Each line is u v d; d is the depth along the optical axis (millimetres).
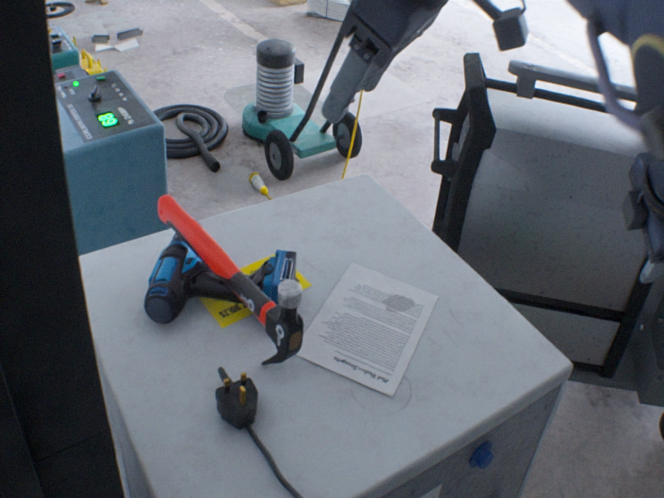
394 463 729
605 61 243
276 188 2761
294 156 2977
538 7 5351
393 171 2956
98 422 516
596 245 1657
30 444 480
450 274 1011
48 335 444
